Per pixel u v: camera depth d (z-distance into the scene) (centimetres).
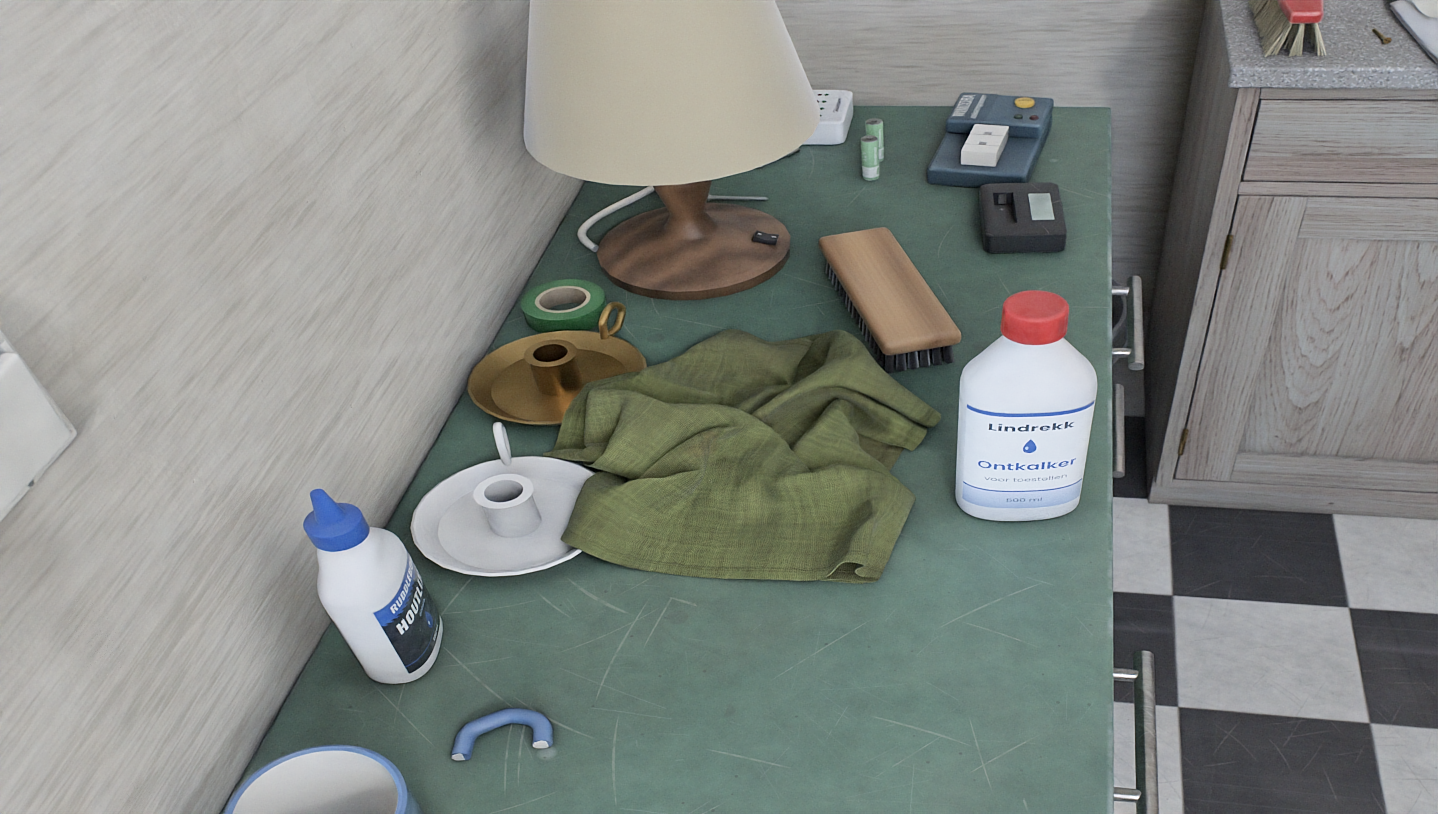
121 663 65.5
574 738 76.3
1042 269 108.8
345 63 82.1
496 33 104.2
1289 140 140.1
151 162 64.8
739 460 91.5
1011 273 108.7
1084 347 100.4
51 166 58.3
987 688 76.7
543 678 79.9
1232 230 150.4
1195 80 175.7
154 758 68.7
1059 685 76.4
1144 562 185.7
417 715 78.5
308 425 81.1
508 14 106.2
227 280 71.7
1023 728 74.3
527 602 84.8
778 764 73.8
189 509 70.0
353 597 73.5
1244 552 185.7
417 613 78.2
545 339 105.2
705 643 81.0
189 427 69.4
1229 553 185.8
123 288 63.5
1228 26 140.7
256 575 76.7
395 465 92.9
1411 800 154.0
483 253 105.0
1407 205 144.1
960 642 79.4
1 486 50.5
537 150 100.4
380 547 74.7
